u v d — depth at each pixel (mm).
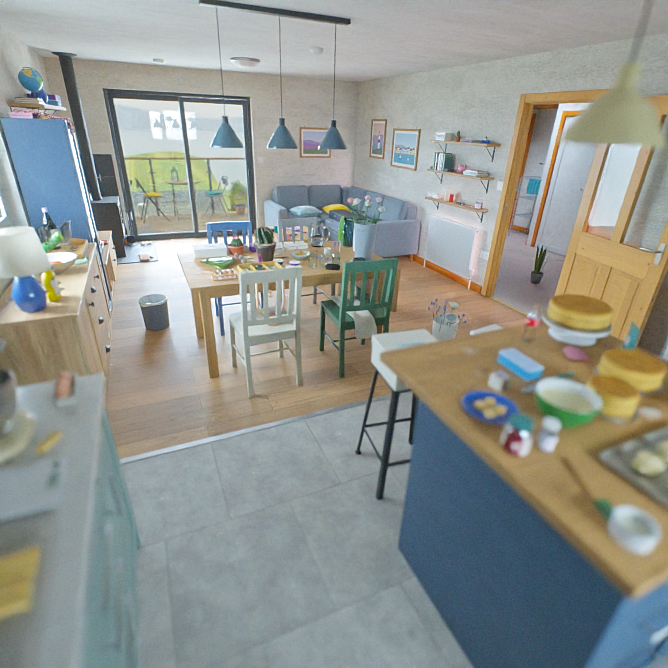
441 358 1700
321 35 3423
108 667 997
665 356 3191
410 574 1827
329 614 1667
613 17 2607
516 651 1282
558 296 1924
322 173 7256
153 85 5778
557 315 1838
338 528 2025
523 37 3240
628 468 1168
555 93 3746
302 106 6670
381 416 2821
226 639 1575
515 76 4119
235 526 2017
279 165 6908
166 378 3154
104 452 1451
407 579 1807
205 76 5978
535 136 7640
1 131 3025
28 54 4407
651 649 1275
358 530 2019
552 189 6651
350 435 2638
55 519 944
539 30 3002
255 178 6840
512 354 1648
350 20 2864
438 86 5143
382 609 1691
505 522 1236
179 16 2963
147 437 2562
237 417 2763
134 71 5630
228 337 3788
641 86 3133
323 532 2003
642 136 929
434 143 5377
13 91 3547
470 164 4858
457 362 1675
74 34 3742
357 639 1589
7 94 3347
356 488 2253
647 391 1505
